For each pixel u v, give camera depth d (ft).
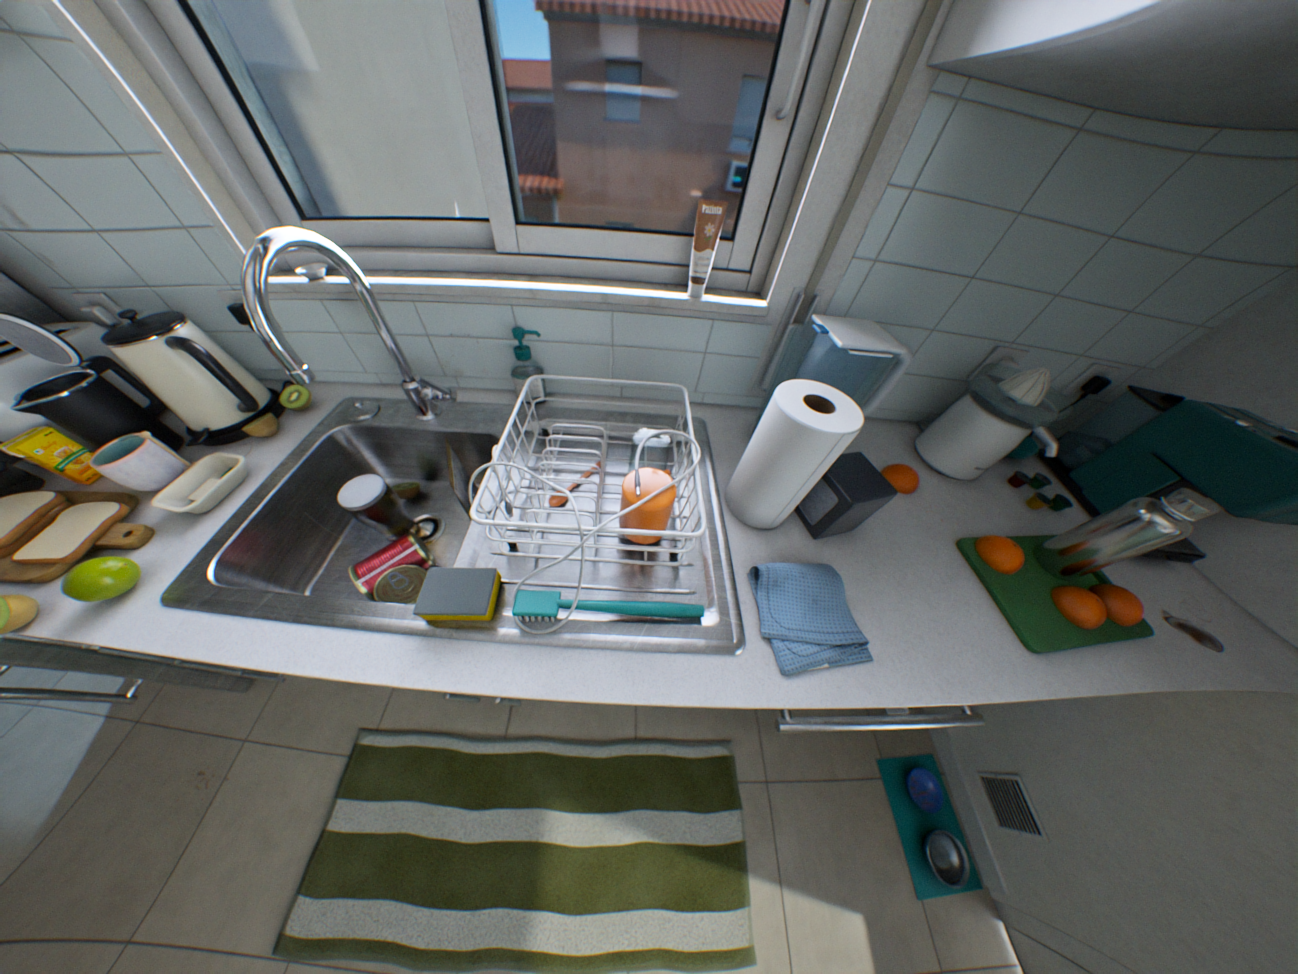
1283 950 1.407
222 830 2.586
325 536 2.020
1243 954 1.477
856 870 2.685
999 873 2.488
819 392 1.317
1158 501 1.199
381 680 1.172
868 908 2.512
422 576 1.886
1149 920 1.706
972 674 1.275
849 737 3.399
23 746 2.784
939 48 0.980
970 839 2.782
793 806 3.005
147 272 1.721
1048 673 1.276
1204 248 1.355
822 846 2.803
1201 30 0.598
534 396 2.237
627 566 1.556
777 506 1.542
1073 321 1.728
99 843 2.430
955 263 1.572
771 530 1.720
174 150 1.304
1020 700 1.207
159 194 1.417
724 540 1.650
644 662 1.274
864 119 1.194
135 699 2.365
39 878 2.286
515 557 1.553
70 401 1.394
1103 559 1.361
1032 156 1.192
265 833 2.614
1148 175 1.179
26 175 1.340
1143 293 1.550
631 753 3.231
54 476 1.668
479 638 1.286
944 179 1.305
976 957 2.285
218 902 2.300
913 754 3.291
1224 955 1.515
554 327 2.011
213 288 1.814
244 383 1.897
